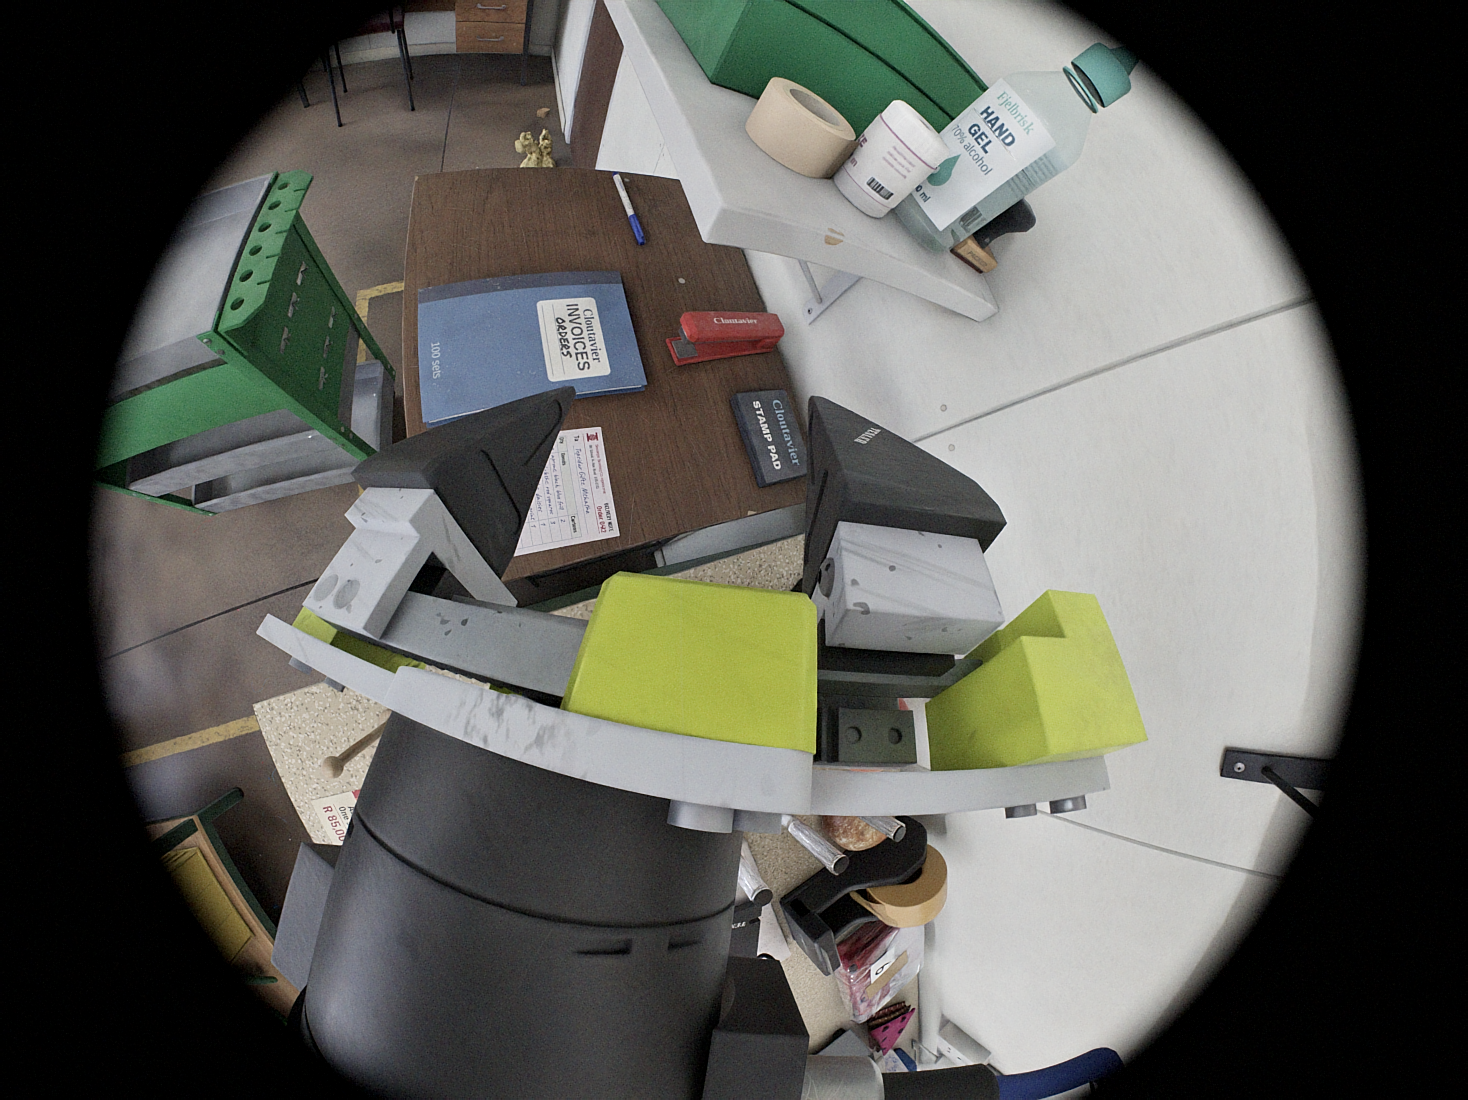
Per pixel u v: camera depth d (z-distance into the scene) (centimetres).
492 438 6.8
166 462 31.8
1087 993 16.2
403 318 23.5
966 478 5.4
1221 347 8.8
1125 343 13.8
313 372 42.1
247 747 53.8
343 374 53.8
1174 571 14.4
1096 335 15.3
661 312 35.3
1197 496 12.4
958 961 35.8
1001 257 18.5
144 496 27.2
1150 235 9.6
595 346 30.7
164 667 40.1
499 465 7.2
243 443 44.4
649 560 121.2
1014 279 18.5
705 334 31.4
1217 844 9.9
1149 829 15.3
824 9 6.6
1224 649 11.5
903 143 9.4
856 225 12.9
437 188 24.0
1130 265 11.5
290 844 54.5
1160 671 15.7
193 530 50.2
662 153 51.0
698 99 9.9
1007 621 27.1
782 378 41.6
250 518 62.0
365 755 18.8
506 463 7.4
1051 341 18.1
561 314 29.4
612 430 32.2
